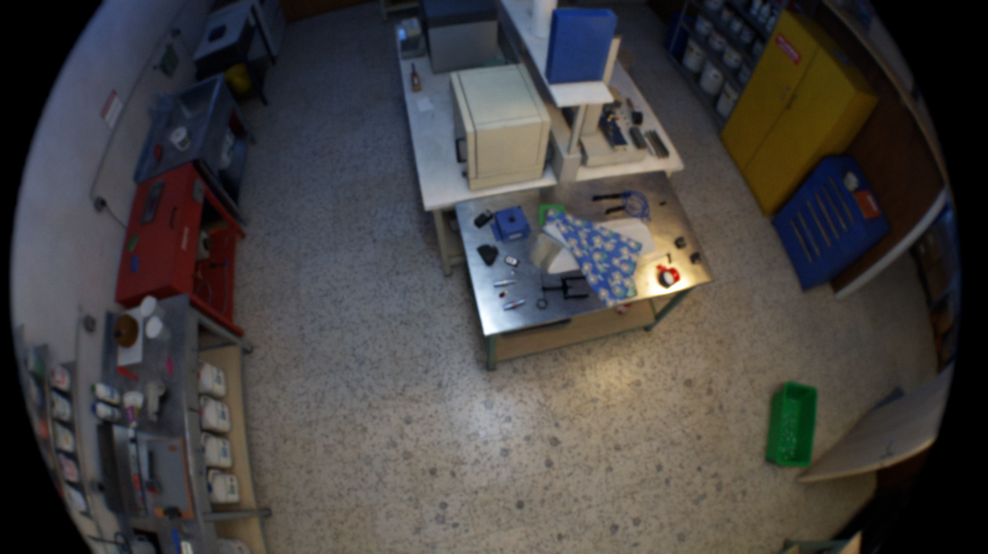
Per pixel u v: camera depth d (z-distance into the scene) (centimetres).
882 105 180.7
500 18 257.9
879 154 204.3
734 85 316.4
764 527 220.3
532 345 259.0
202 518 151.4
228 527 206.0
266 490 236.4
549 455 250.6
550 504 237.8
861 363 265.9
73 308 150.6
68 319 144.1
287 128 362.9
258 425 254.5
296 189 332.3
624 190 221.0
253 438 250.6
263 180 337.6
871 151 213.0
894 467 193.5
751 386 264.5
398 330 283.6
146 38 218.1
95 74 155.6
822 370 266.1
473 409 262.7
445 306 290.6
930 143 101.1
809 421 236.5
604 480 243.1
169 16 248.7
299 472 243.1
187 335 189.8
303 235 313.9
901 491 166.1
